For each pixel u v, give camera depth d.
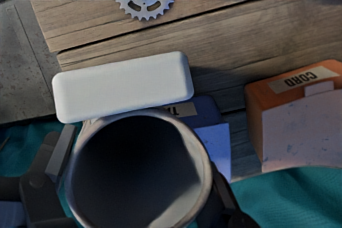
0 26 0.696
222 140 0.241
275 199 0.405
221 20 0.270
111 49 0.294
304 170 0.468
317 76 0.241
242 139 0.311
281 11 0.259
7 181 0.079
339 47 0.261
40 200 0.072
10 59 0.724
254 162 0.321
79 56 0.302
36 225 0.058
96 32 0.290
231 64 0.283
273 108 0.225
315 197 0.408
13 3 0.671
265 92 0.255
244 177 0.331
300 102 0.220
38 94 0.749
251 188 0.433
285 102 0.224
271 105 0.231
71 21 0.290
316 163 0.238
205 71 0.289
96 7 0.281
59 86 0.090
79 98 0.090
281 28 0.264
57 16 0.290
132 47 0.291
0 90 0.762
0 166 0.826
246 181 0.456
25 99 0.760
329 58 0.266
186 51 0.285
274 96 0.243
